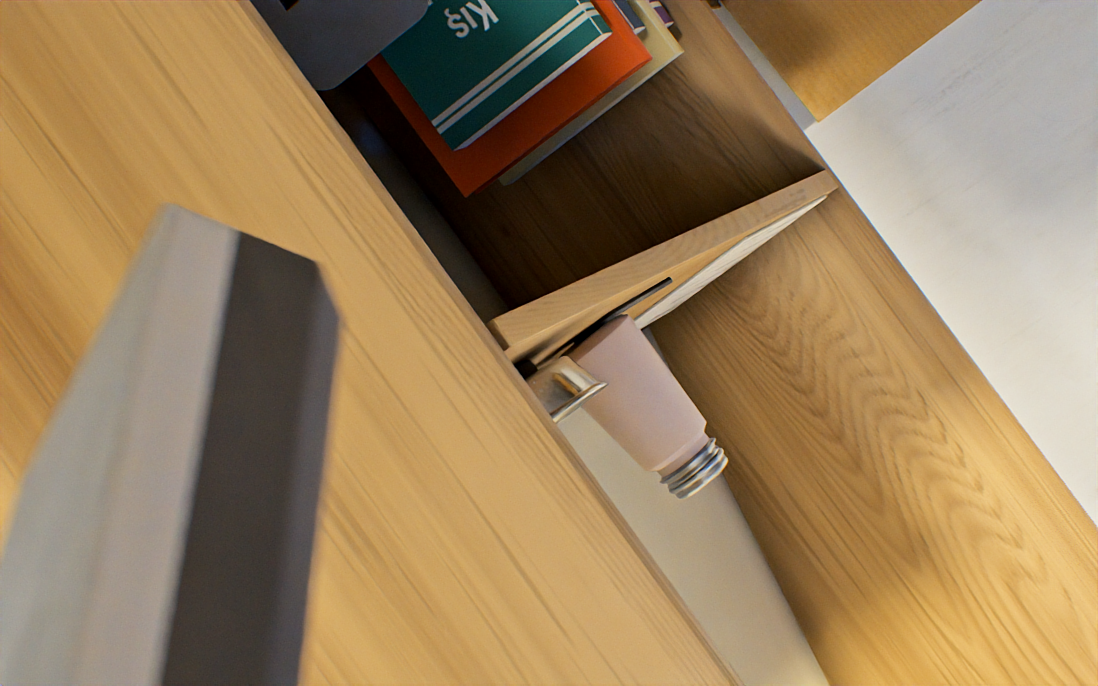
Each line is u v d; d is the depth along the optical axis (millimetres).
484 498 1297
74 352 1352
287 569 104
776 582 2094
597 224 2098
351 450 1314
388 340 1301
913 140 2635
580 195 2099
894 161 2643
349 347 1307
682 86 2063
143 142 1325
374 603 1321
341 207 1299
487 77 1893
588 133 2090
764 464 2089
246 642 100
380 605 1321
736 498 2099
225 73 1308
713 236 1698
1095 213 2595
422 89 1908
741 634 1973
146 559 101
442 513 1305
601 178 2092
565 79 1929
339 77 1836
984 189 2622
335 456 1317
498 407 1289
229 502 105
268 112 1304
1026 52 2591
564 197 2103
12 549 125
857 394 2060
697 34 2054
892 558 2071
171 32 1313
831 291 2054
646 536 1891
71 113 1335
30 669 103
